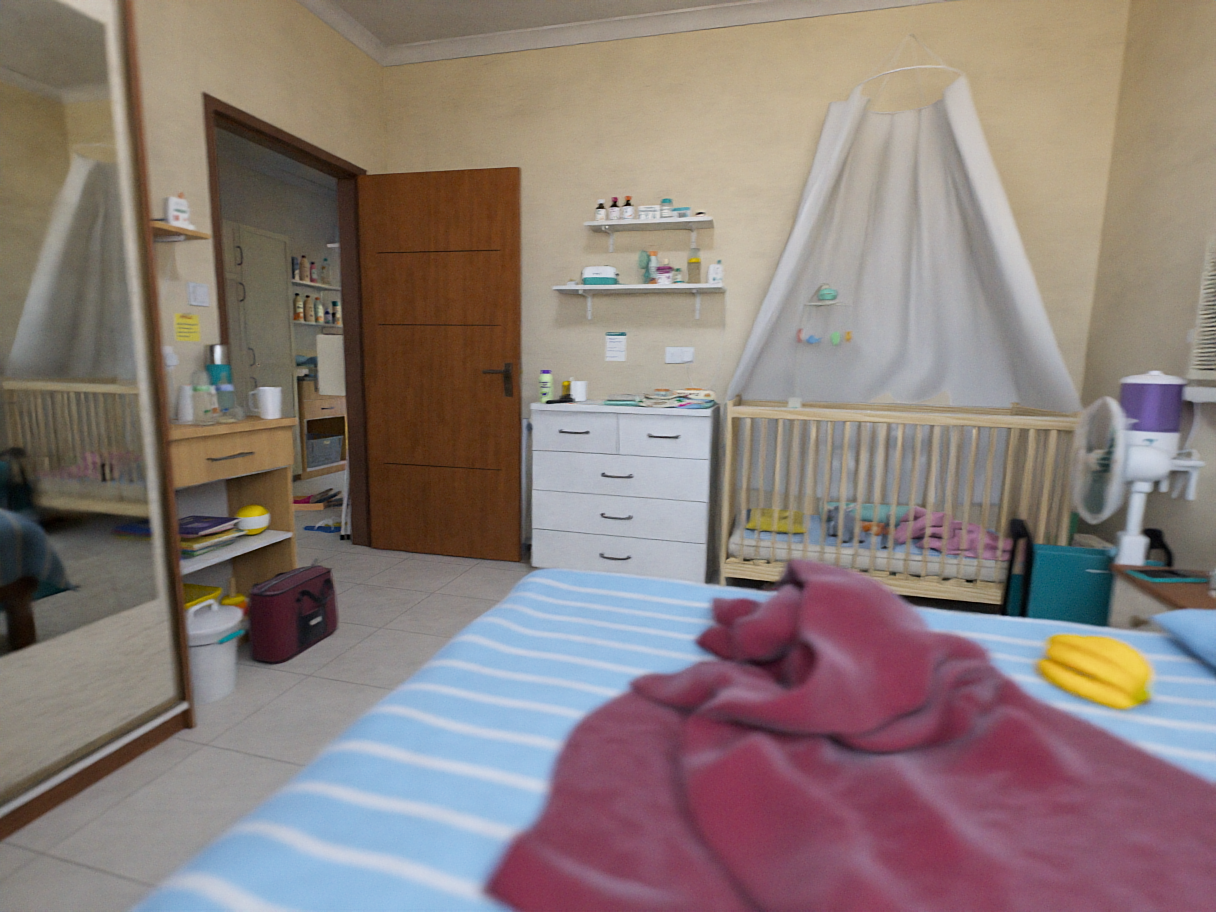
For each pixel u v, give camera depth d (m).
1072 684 1.080
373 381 3.348
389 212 3.194
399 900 0.654
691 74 2.975
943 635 1.020
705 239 3.062
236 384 4.636
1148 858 0.725
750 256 3.019
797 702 0.844
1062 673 1.102
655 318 3.177
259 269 4.783
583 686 1.095
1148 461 1.762
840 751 0.902
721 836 0.732
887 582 2.422
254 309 4.758
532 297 3.330
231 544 2.280
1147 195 2.324
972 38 2.669
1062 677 1.096
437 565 3.248
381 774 0.849
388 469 3.402
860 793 0.803
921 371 2.896
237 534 2.241
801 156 2.902
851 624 1.049
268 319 4.895
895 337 2.904
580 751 0.902
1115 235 2.531
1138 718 1.027
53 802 1.459
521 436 3.456
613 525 2.878
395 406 3.339
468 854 0.717
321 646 2.310
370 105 3.286
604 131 3.115
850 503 2.900
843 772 0.848
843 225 2.793
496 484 3.271
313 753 1.684
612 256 3.190
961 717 0.921
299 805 0.780
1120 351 2.446
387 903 0.650
